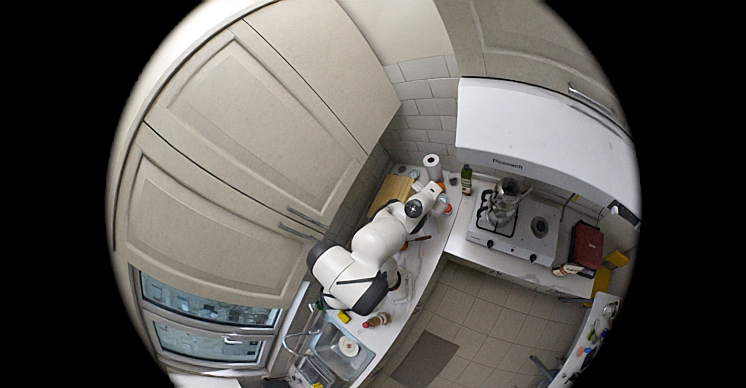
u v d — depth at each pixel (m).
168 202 0.163
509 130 0.187
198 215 0.238
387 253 0.365
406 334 1.293
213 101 0.194
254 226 0.375
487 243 0.704
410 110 0.745
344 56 0.406
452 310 1.341
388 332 0.790
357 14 0.313
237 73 0.207
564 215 0.522
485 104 0.201
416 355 1.245
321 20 0.274
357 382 0.667
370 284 0.319
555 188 0.541
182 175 0.186
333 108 0.459
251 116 0.287
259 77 0.257
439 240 0.908
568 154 0.120
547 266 0.503
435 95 0.585
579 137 0.093
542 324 0.716
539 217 0.579
